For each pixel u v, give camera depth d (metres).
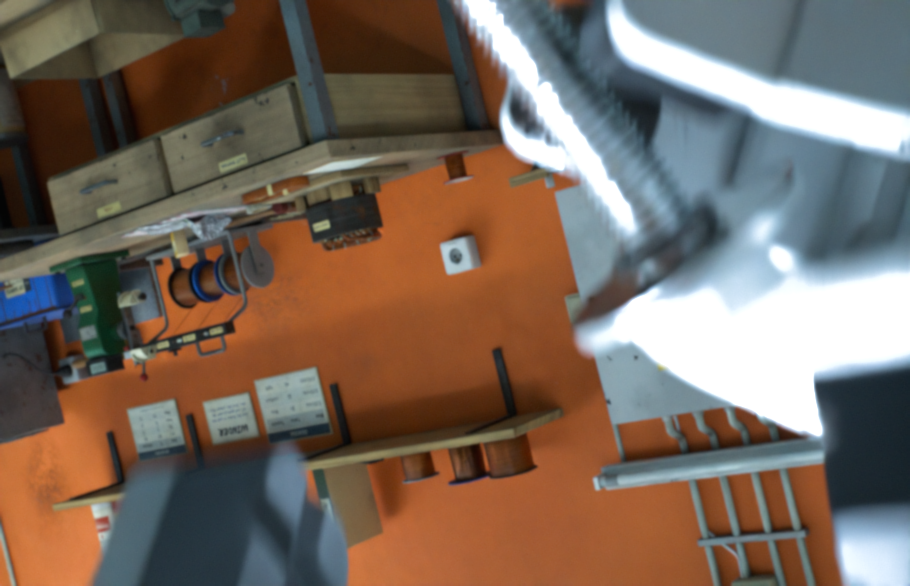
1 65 3.878
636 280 0.149
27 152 4.246
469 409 3.386
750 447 2.877
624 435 3.127
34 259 3.264
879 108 0.121
